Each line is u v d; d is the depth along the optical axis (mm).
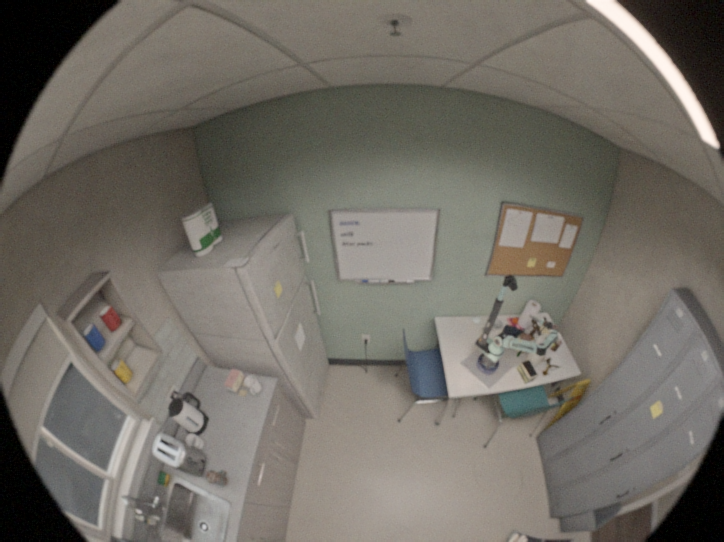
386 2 198
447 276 1678
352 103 1018
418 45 416
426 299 1822
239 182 1311
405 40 388
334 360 2400
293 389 1524
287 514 1072
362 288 1792
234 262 901
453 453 1562
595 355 1322
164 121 637
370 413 1957
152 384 847
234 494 696
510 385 1324
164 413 879
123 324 602
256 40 290
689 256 349
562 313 1844
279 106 1020
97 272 556
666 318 441
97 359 408
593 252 1398
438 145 1135
